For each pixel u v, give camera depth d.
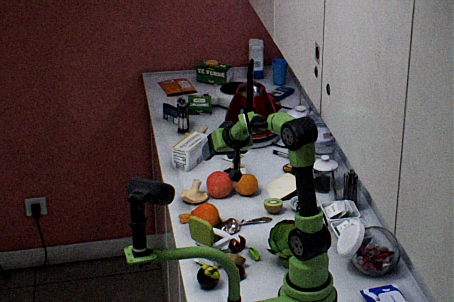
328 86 1.780
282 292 1.957
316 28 1.850
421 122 1.282
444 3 1.165
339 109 1.720
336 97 1.735
